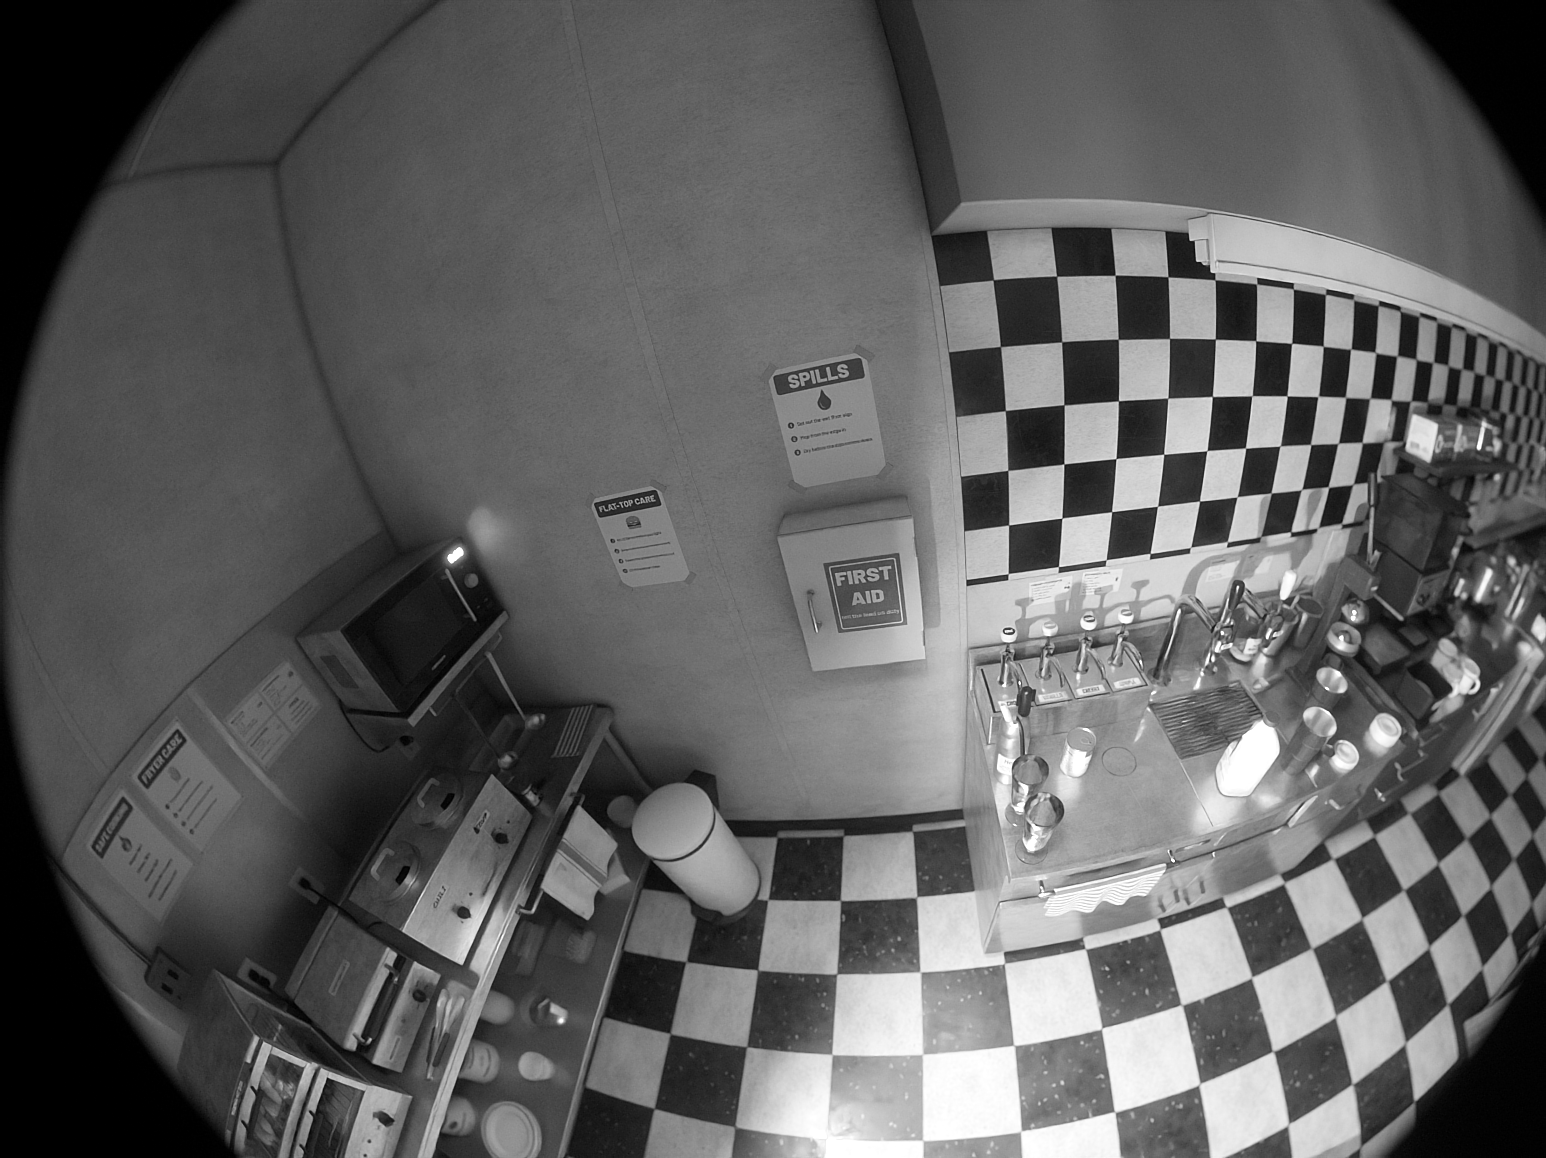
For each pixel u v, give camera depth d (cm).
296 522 87.9
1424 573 59.6
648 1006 126.9
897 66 54.5
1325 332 66.3
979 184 49.7
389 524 121.8
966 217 60.2
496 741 140.9
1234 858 84.9
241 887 46.9
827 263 80.3
